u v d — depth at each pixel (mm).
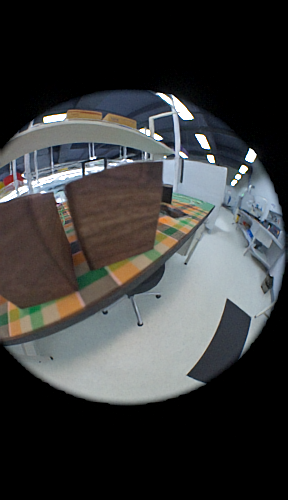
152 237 103
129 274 89
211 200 1284
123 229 81
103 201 60
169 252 122
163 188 289
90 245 75
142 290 336
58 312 55
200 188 1353
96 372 237
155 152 632
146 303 715
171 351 362
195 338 393
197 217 224
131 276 87
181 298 712
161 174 63
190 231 156
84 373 208
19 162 1260
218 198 1141
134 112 1432
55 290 58
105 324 574
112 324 577
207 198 1336
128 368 287
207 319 489
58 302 62
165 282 867
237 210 2279
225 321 388
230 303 503
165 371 229
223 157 2047
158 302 712
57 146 3494
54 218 68
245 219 2335
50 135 137
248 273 690
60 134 169
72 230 165
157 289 814
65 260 69
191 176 1362
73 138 258
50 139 169
